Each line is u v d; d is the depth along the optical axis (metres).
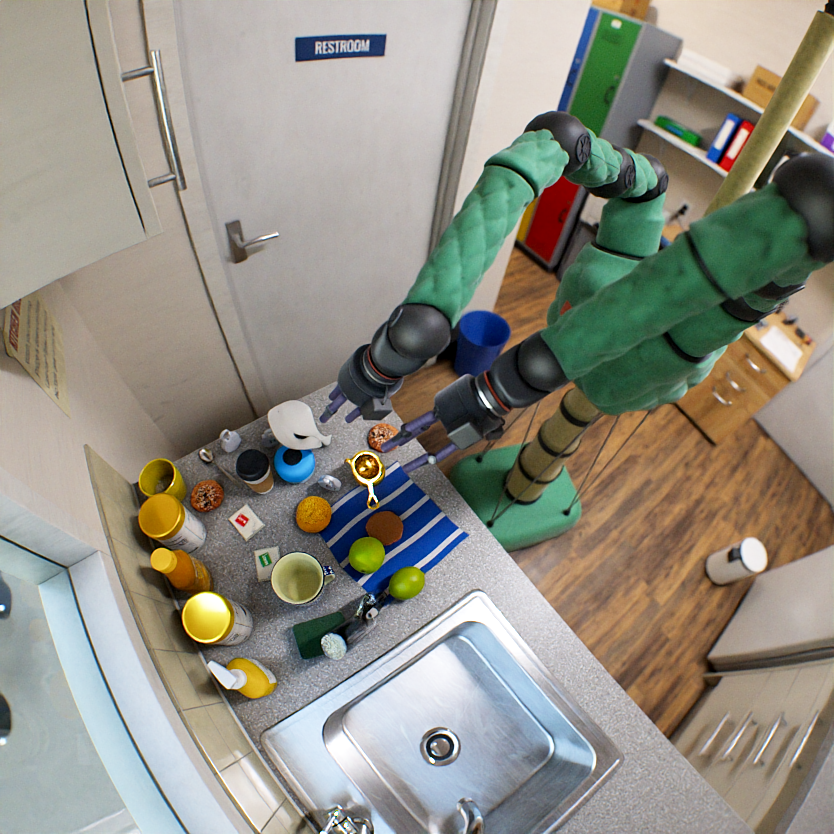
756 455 2.357
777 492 2.221
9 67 0.145
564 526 1.702
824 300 1.837
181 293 0.993
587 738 0.632
